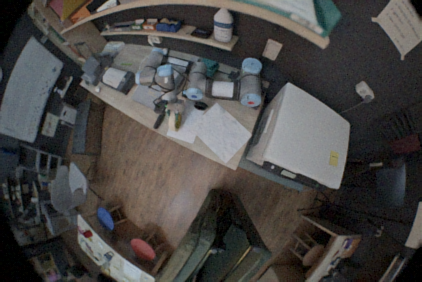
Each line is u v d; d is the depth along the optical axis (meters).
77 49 0.572
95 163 1.396
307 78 0.579
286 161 0.501
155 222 1.258
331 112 0.553
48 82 0.702
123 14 0.523
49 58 0.543
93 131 1.317
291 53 0.496
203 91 0.519
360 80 0.349
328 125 0.537
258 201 1.335
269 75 0.724
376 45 0.161
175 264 0.343
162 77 0.423
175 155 1.448
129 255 1.082
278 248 1.168
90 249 0.600
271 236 1.221
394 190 0.318
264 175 0.870
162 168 1.413
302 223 1.241
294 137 0.523
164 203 1.321
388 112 0.307
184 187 1.370
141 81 0.431
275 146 0.515
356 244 0.479
